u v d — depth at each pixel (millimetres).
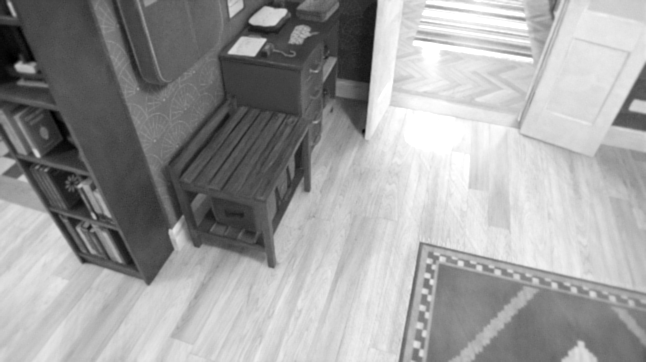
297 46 2236
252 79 2228
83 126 1440
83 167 1571
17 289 2030
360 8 2848
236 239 2083
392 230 2339
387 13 2403
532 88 2894
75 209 1843
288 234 2314
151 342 1846
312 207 2464
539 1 5036
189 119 2076
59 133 1676
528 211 2445
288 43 2255
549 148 2886
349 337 1876
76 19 1310
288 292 2045
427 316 1946
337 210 2447
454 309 1972
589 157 2818
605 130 2650
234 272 2128
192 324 1914
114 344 1835
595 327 1893
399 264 2169
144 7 1408
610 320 1918
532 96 2854
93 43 1402
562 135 2831
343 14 2913
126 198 1753
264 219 1887
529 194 2550
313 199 2511
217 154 2005
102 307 1969
